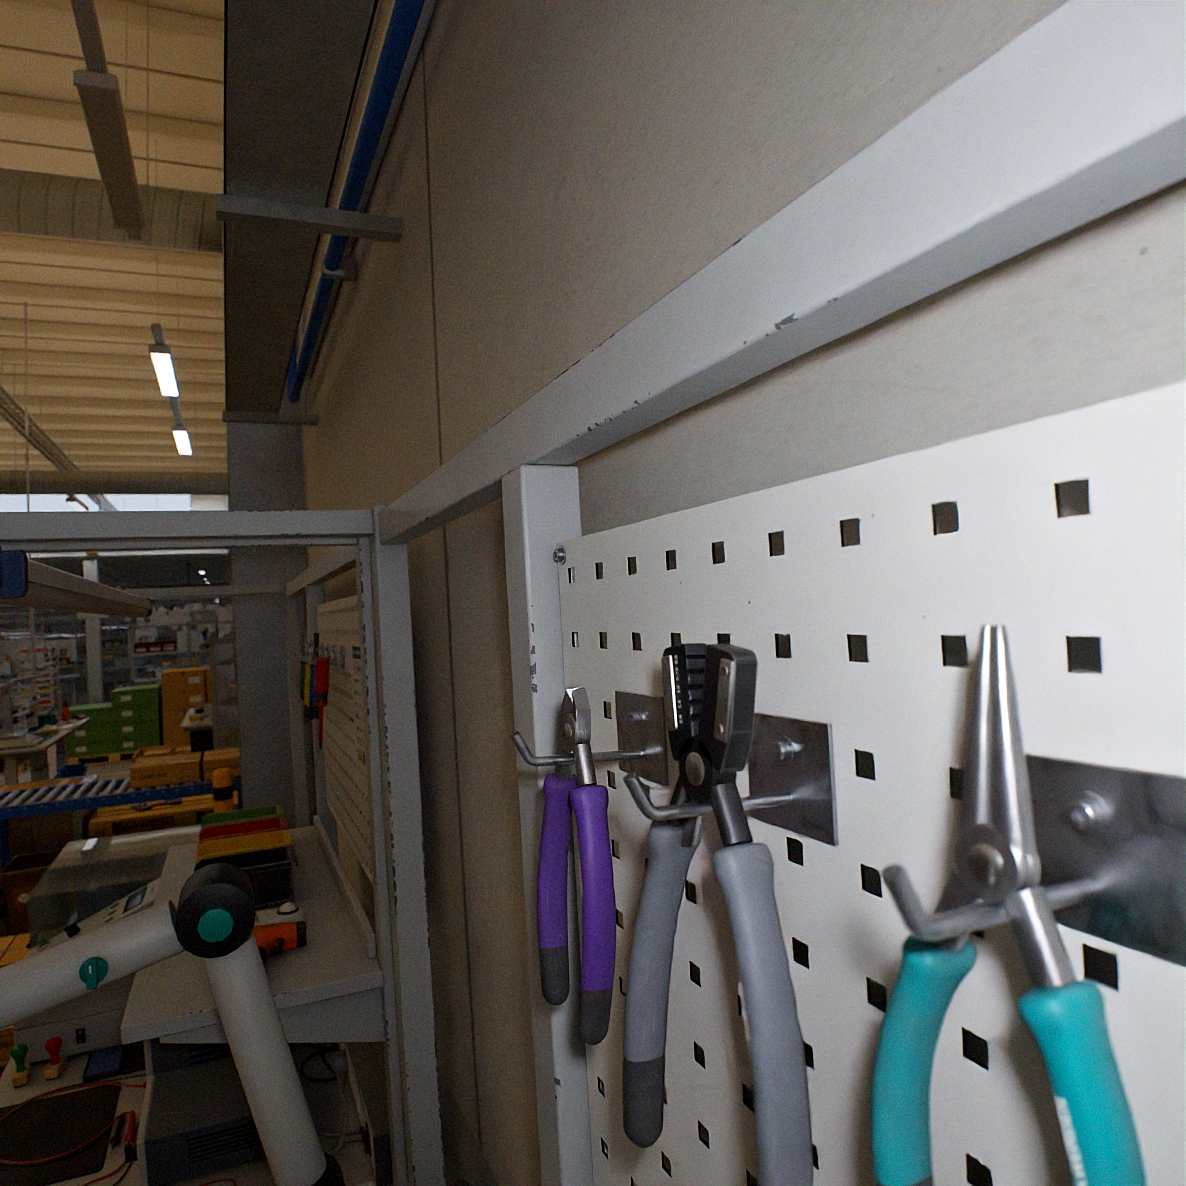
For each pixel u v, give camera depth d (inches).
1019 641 7.88
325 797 70.88
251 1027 29.35
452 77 35.39
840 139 13.57
